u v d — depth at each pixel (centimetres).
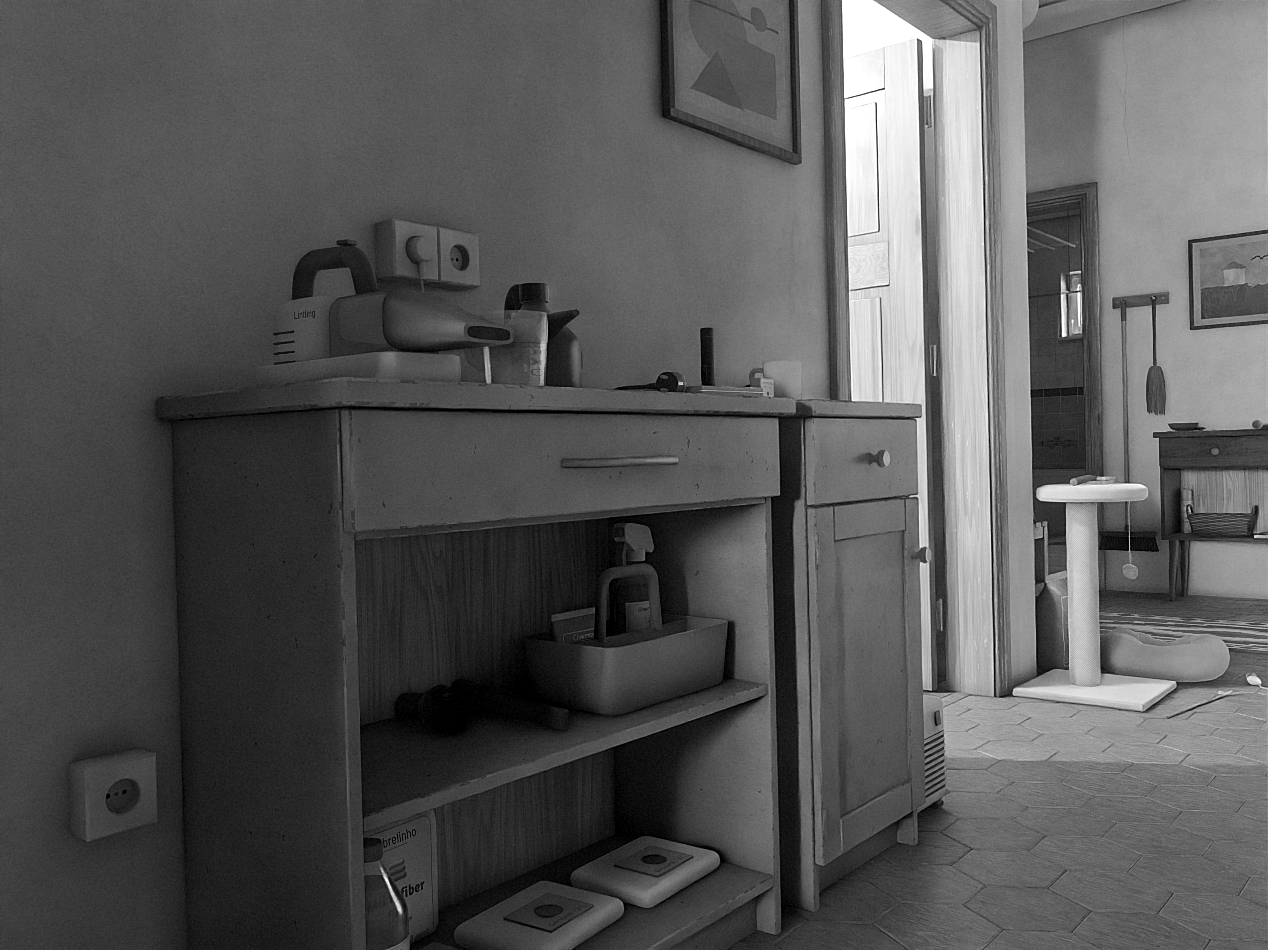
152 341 132.4
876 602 198.8
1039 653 371.2
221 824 128.2
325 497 113.4
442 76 168.3
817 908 183.5
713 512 180.2
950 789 246.7
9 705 119.4
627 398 141.5
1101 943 168.9
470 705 156.8
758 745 175.7
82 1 126.5
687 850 177.8
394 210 160.8
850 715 190.7
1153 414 557.6
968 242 337.5
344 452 111.4
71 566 124.7
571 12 191.2
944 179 343.2
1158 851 206.3
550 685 160.9
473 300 172.6
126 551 129.6
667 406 148.0
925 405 342.5
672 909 162.1
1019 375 355.8
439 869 164.1
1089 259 573.7
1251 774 252.0
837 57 260.4
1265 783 245.2
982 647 337.8
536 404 128.6
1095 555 336.6
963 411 339.8
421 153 164.9
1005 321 347.0
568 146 190.2
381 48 159.4
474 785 126.0
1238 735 285.7
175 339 134.6
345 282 154.0
